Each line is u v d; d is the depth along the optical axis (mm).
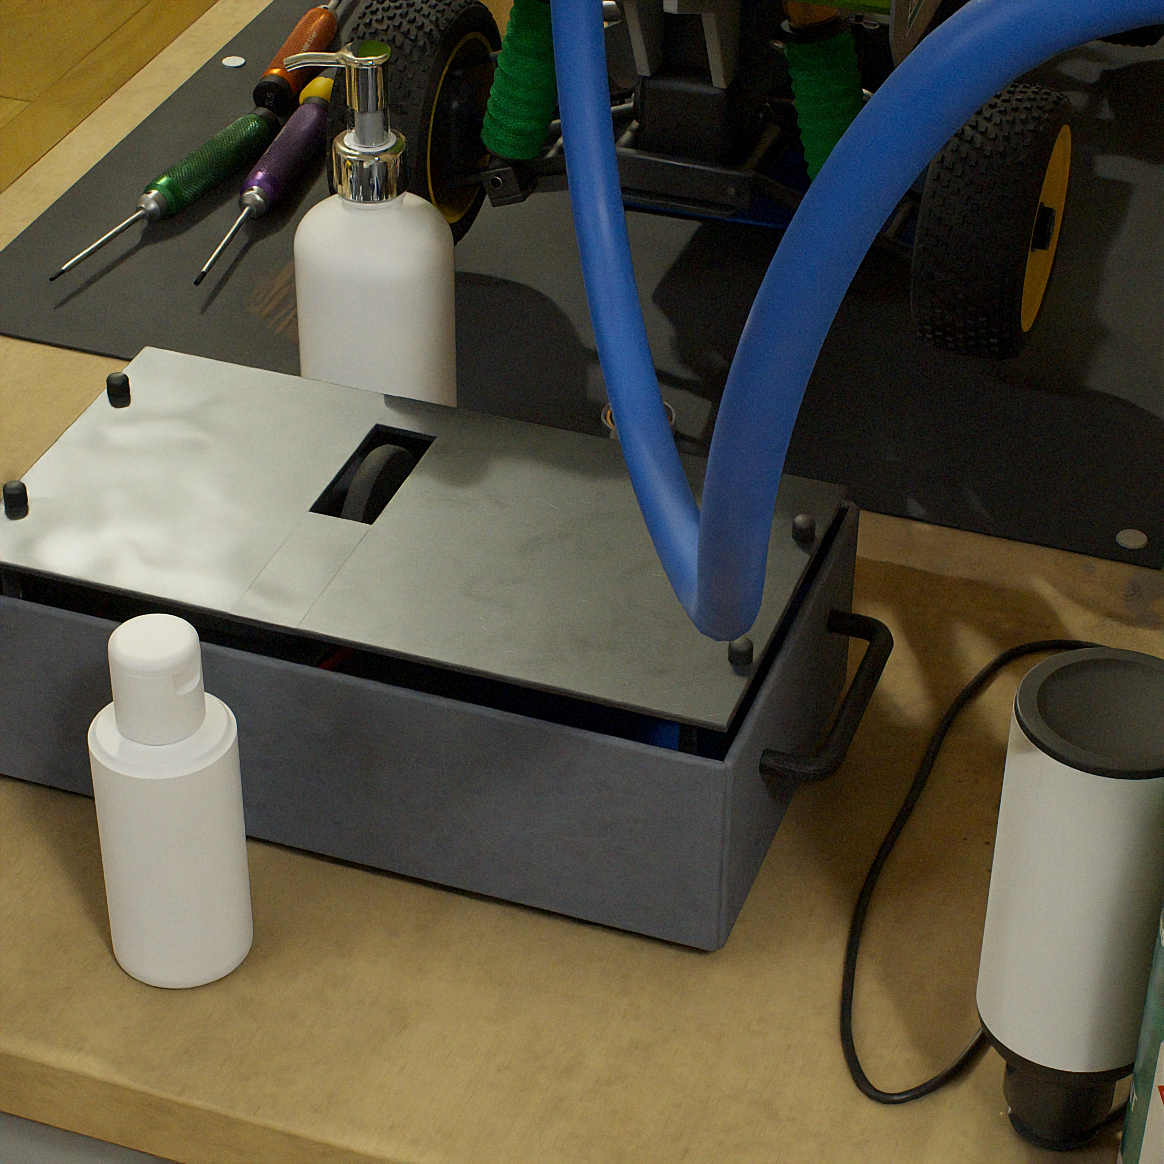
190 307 1223
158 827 839
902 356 1196
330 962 891
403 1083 848
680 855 865
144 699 821
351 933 902
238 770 853
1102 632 1039
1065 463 1129
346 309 1024
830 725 992
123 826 842
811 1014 874
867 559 1076
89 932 901
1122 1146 771
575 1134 832
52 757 938
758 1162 823
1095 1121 818
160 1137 855
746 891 901
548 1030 867
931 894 920
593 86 851
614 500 937
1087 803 731
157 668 815
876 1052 861
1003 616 1046
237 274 1248
